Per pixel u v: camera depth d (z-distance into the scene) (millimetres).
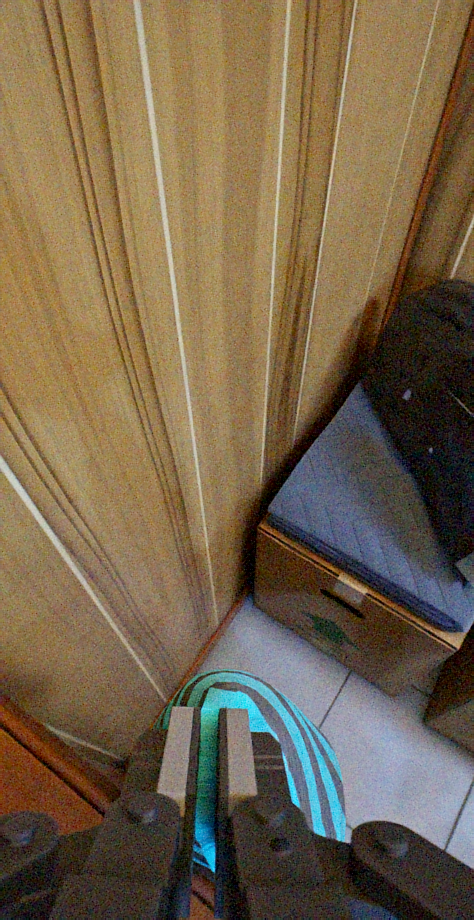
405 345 875
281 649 1305
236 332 582
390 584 873
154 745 125
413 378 872
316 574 979
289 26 404
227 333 565
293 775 176
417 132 756
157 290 426
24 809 377
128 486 546
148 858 84
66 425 413
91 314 375
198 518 775
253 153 445
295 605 1170
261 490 993
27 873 83
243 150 431
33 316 332
